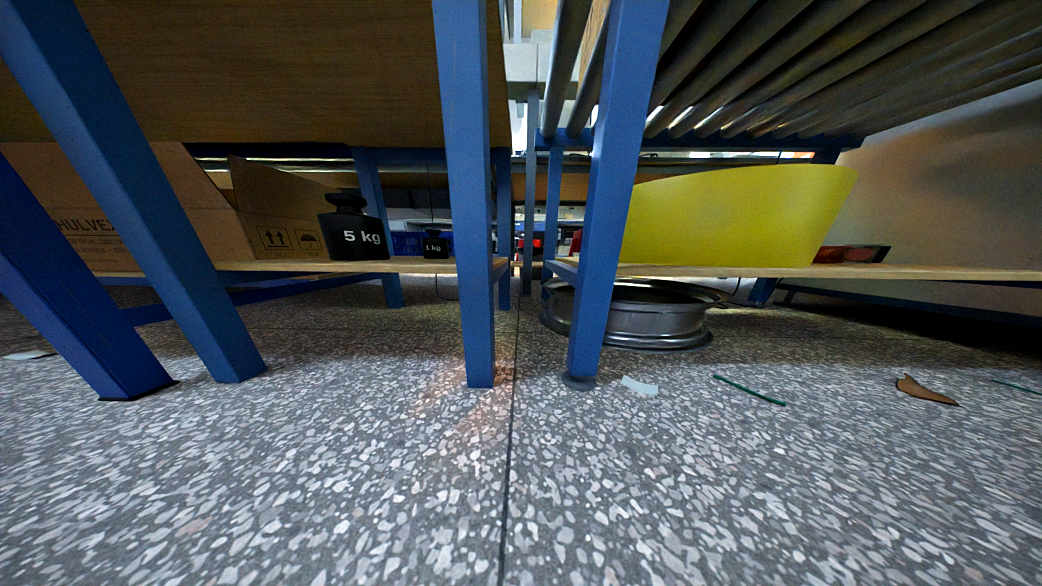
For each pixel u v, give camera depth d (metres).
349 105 0.418
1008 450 0.236
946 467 0.216
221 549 0.152
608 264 0.261
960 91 0.436
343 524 0.166
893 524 0.170
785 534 0.163
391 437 0.244
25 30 0.187
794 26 0.333
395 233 1.031
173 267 0.270
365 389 0.326
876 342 0.521
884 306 0.882
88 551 0.150
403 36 0.281
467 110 0.202
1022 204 0.443
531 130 0.772
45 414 0.271
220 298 0.312
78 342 0.259
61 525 0.164
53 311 0.244
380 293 1.024
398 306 0.765
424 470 0.208
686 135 0.636
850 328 0.617
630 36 0.186
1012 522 0.172
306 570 0.142
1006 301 0.455
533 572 0.143
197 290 0.290
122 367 0.288
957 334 0.580
